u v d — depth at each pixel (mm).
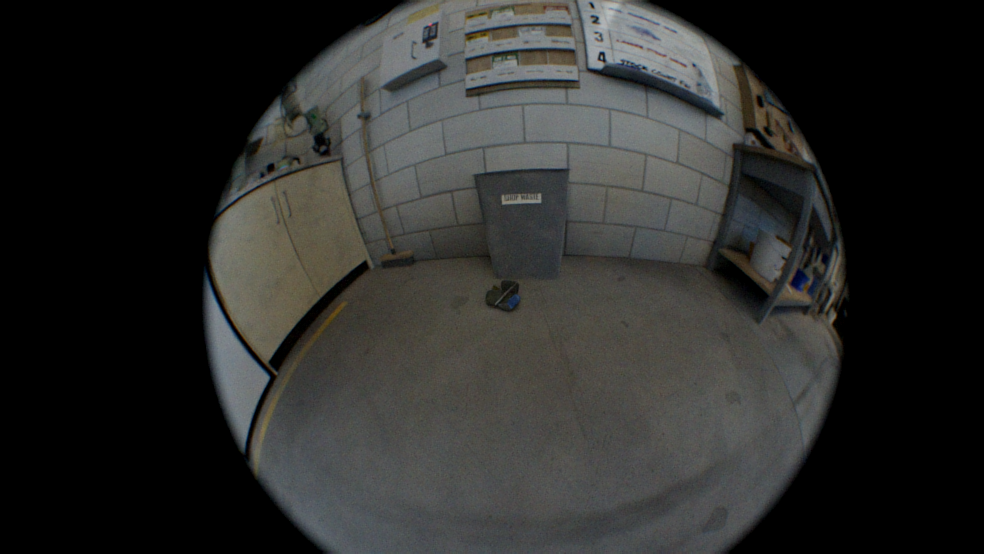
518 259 746
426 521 155
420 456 274
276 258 330
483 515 188
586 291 724
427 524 150
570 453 291
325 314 681
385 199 809
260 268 234
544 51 303
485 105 519
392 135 566
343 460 203
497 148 664
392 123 518
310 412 265
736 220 635
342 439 248
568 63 341
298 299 495
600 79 382
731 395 283
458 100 492
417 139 606
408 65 254
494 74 390
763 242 419
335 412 302
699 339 471
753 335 413
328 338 539
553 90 458
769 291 378
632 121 496
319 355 458
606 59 287
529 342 537
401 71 269
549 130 595
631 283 759
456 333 575
